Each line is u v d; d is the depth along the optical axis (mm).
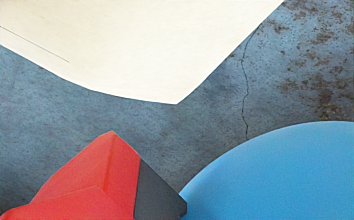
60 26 209
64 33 211
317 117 1682
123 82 240
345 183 86
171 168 2014
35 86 1836
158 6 199
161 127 1860
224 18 215
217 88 1678
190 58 235
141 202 86
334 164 89
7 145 2119
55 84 1809
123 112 1843
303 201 85
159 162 2002
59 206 69
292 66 1557
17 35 218
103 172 85
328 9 1398
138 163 93
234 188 92
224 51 236
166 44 221
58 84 1806
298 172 90
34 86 1837
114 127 1909
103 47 213
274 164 93
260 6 214
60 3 201
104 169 85
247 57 1567
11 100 1915
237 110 1729
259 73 1601
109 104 1828
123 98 1793
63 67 227
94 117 1892
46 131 2004
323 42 1476
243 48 1546
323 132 97
